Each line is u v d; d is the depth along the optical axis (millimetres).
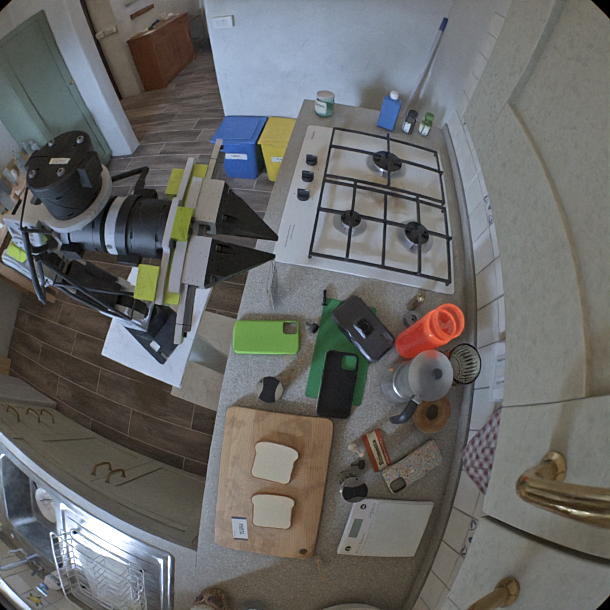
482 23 464
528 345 130
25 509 543
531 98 117
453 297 735
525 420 116
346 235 776
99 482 727
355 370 668
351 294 731
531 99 117
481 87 177
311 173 802
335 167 856
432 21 772
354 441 623
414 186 844
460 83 764
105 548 462
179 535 615
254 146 1622
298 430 613
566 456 75
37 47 587
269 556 521
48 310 1619
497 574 75
